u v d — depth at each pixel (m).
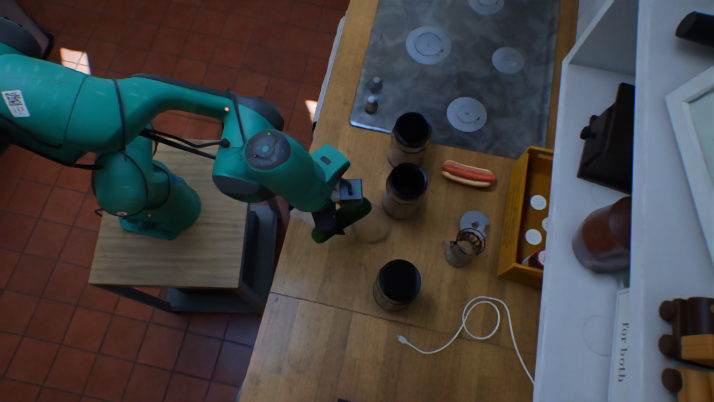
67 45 2.375
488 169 1.195
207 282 1.280
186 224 1.316
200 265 1.296
